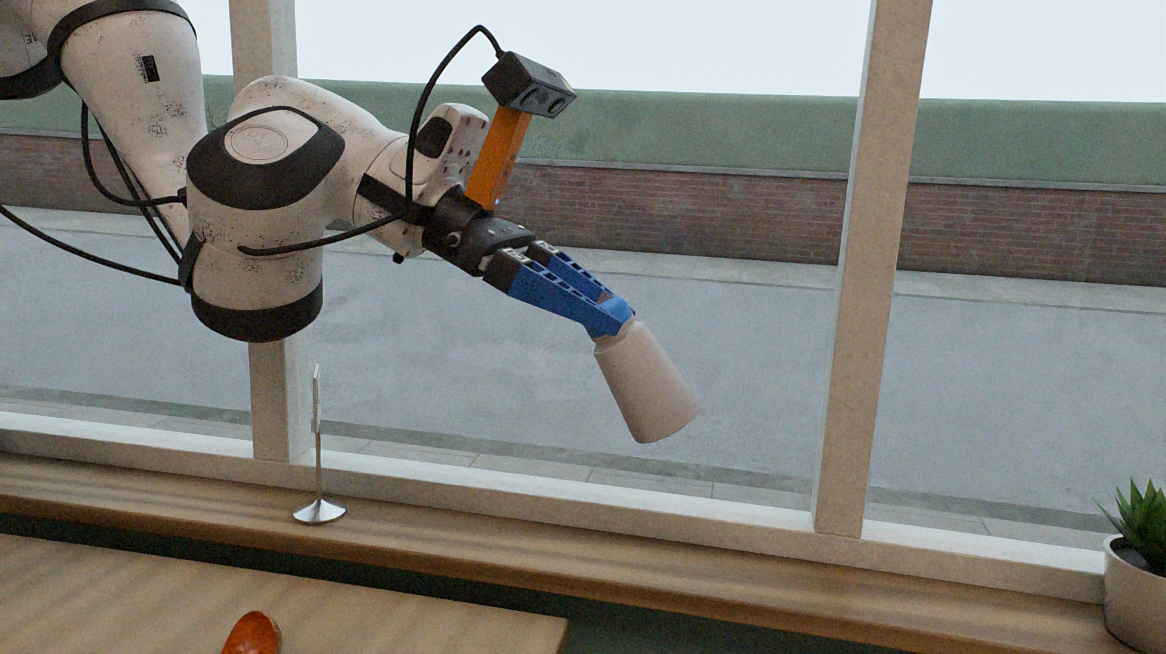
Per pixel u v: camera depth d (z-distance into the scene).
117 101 0.668
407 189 0.601
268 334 0.643
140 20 0.659
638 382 0.617
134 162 0.689
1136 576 0.747
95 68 0.653
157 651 0.752
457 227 0.625
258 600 0.835
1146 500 0.791
